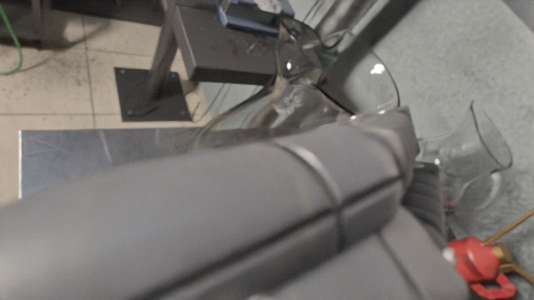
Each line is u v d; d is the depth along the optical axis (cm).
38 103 121.7
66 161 31.7
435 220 5.9
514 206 51.9
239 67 46.2
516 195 51.6
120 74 146.4
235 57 47.0
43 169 30.2
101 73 143.8
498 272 47.9
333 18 62.6
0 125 110.6
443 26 59.7
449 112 59.8
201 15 48.4
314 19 89.3
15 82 121.5
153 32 175.6
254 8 49.4
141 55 162.2
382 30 71.0
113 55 152.8
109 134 35.6
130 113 136.8
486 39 53.8
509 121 51.8
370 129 5.6
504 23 51.4
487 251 47.5
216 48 45.9
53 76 130.8
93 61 145.1
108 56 151.0
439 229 5.8
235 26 50.2
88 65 142.4
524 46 49.4
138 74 151.8
